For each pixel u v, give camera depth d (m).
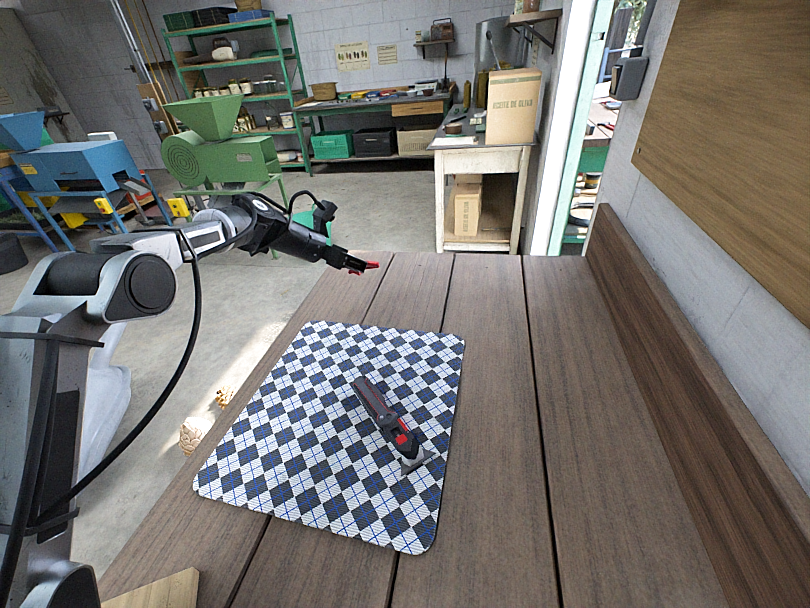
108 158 3.005
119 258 0.300
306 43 4.627
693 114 0.501
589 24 1.490
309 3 4.366
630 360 0.593
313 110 4.419
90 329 0.288
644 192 0.683
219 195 2.846
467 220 2.513
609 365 0.603
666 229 0.592
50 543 0.263
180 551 0.434
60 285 0.304
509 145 2.018
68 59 5.490
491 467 0.480
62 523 0.271
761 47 0.384
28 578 0.250
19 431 0.251
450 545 0.411
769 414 0.366
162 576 0.414
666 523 0.409
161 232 0.363
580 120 1.669
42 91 5.603
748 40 0.404
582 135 1.704
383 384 0.611
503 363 0.630
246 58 4.460
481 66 3.370
